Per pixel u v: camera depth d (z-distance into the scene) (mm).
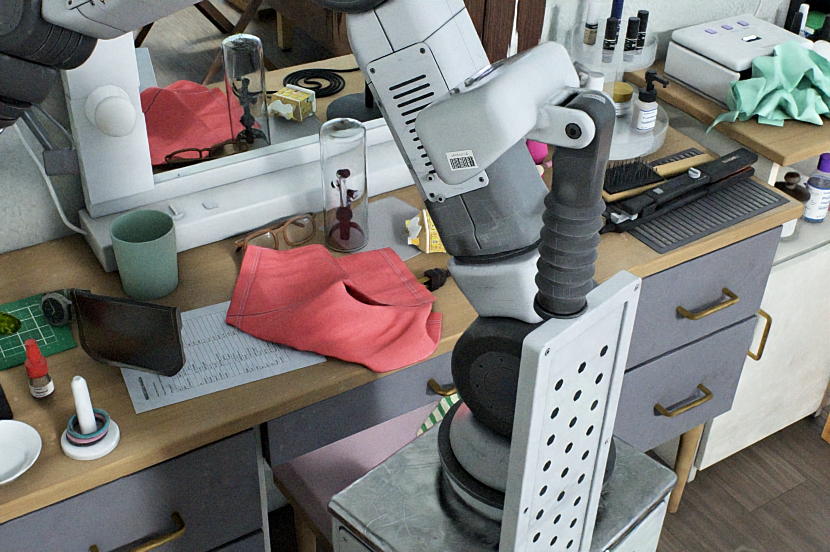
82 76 1293
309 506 1482
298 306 1289
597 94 562
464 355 819
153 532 1206
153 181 1427
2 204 1390
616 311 669
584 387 685
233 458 1214
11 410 1151
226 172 1499
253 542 1316
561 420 680
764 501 2092
